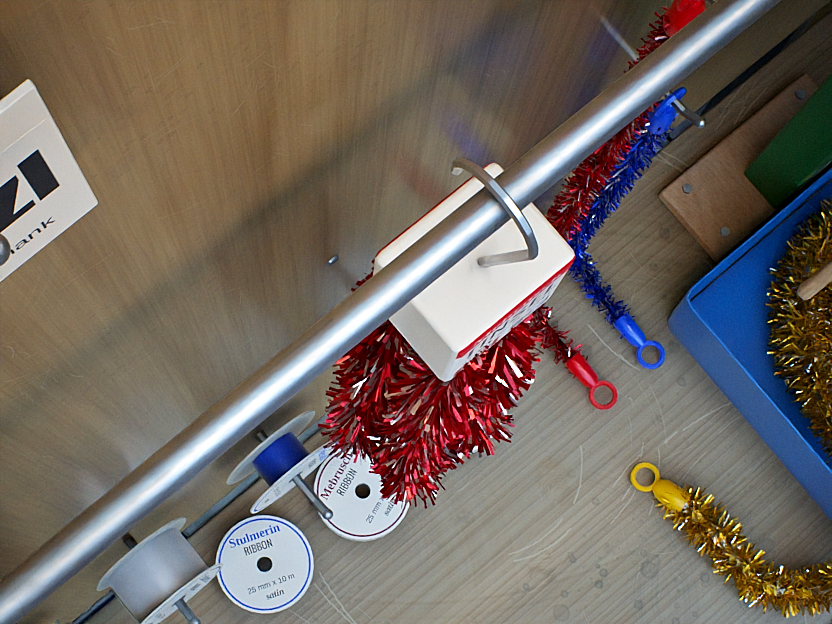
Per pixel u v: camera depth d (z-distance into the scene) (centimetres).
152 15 36.0
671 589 130.5
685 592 130.5
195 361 73.3
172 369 71.2
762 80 137.8
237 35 41.1
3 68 32.8
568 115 89.2
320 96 51.4
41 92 35.2
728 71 126.2
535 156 43.4
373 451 81.2
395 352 63.3
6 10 30.6
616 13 74.0
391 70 54.8
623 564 130.7
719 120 137.1
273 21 42.2
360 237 76.4
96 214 45.3
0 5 30.3
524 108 78.1
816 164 121.3
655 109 92.7
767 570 128.2
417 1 49.9
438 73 59.8
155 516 108.0
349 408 79.3
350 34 48.0
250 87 45.5
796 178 126.1
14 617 41.2
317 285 79.0
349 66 50.8
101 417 69.0
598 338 133.6
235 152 49.9
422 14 51.6
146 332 61.8
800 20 132.0
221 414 41.9
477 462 131.6
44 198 33.6
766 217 134.2
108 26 34.8
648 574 130.7
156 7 35.8
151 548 105.7
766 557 131.2
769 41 128.9
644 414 132.8
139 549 105.5
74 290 50.1
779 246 135.0
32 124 29.8
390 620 129.4
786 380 129.6
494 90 69.5
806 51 138.4
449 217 43.2
